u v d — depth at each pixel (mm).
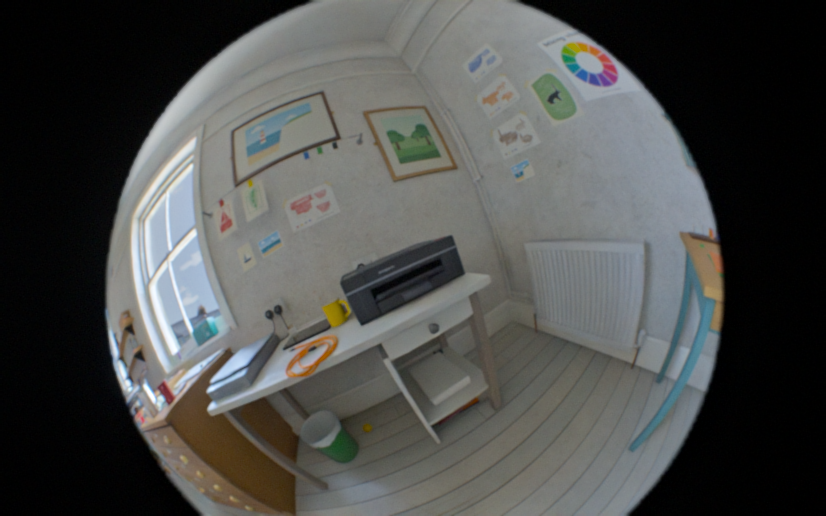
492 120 774
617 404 424
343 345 518
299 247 927
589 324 751
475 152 1055
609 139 294
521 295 1342
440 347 1239
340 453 726
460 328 1369
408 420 986
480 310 672
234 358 599
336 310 696
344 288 576
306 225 920
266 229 835
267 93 546
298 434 1014
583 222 662
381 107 914
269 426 767
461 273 717
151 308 457
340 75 722
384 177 1028
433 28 356
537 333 1234
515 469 480
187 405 264
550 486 317
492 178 1070
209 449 235
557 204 758
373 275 602
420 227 1155
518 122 650
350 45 528
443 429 848
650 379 343
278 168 786
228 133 532
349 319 737
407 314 566
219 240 656
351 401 1134
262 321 894
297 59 442
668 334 282
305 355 541
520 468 473
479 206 1285
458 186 1204
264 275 870
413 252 637
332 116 805
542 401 737
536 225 957
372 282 603
